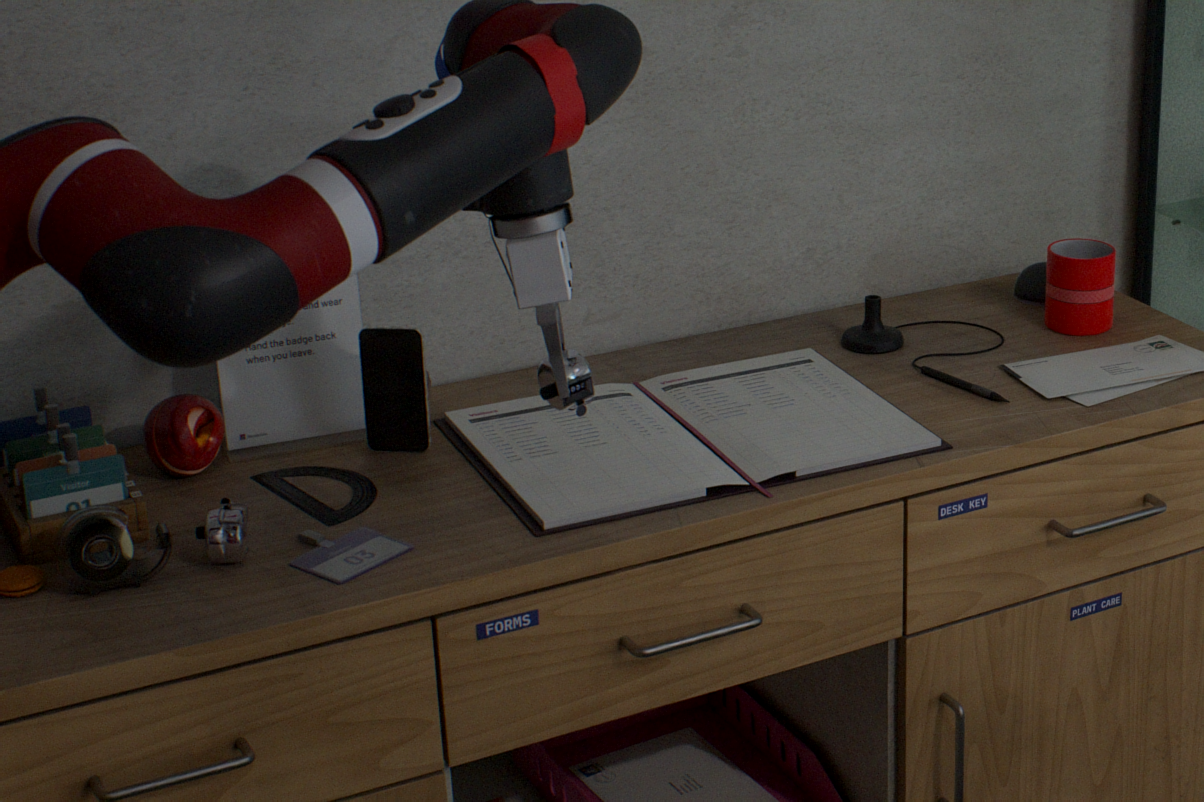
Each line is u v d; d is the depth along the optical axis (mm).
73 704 1690
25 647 1703
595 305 2397
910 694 2233
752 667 2098
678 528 1991
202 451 2023
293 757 1821
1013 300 2629
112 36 1987
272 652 1774
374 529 1951
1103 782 2449
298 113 2124
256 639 1761
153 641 1728
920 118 2591
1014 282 2693
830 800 2359
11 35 1927
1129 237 2849
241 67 2074
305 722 1819
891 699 2243
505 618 1912
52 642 1714
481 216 2281
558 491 2023
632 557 1968
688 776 2422
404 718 1878
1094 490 2306
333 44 2125
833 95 2507
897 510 2151
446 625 1878
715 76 2405
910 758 2259
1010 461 2213
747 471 2103
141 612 1774
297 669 1800
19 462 1850
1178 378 2406
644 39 2338
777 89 2459
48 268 2011
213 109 2069
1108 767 2447
